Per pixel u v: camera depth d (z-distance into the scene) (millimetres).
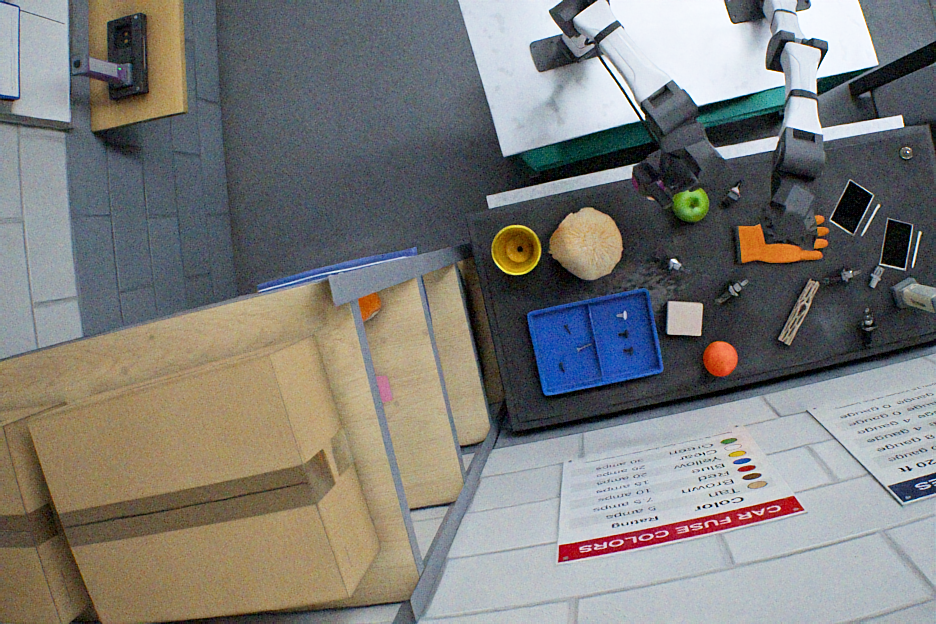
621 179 1789
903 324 1692
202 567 928
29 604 982
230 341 1055
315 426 954
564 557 1105
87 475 936
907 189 1653
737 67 1675
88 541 949
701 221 1729
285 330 1042
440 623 994
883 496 1019
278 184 2851
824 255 1700
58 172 1838
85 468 935
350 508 992
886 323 1697
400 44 2732
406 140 2772
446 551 1222
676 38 1685
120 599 955
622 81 1714
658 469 1394
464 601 1048
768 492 1151
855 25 1622
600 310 1778
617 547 1101
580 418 1823
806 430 1402
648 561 1040
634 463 1462
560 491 1422
